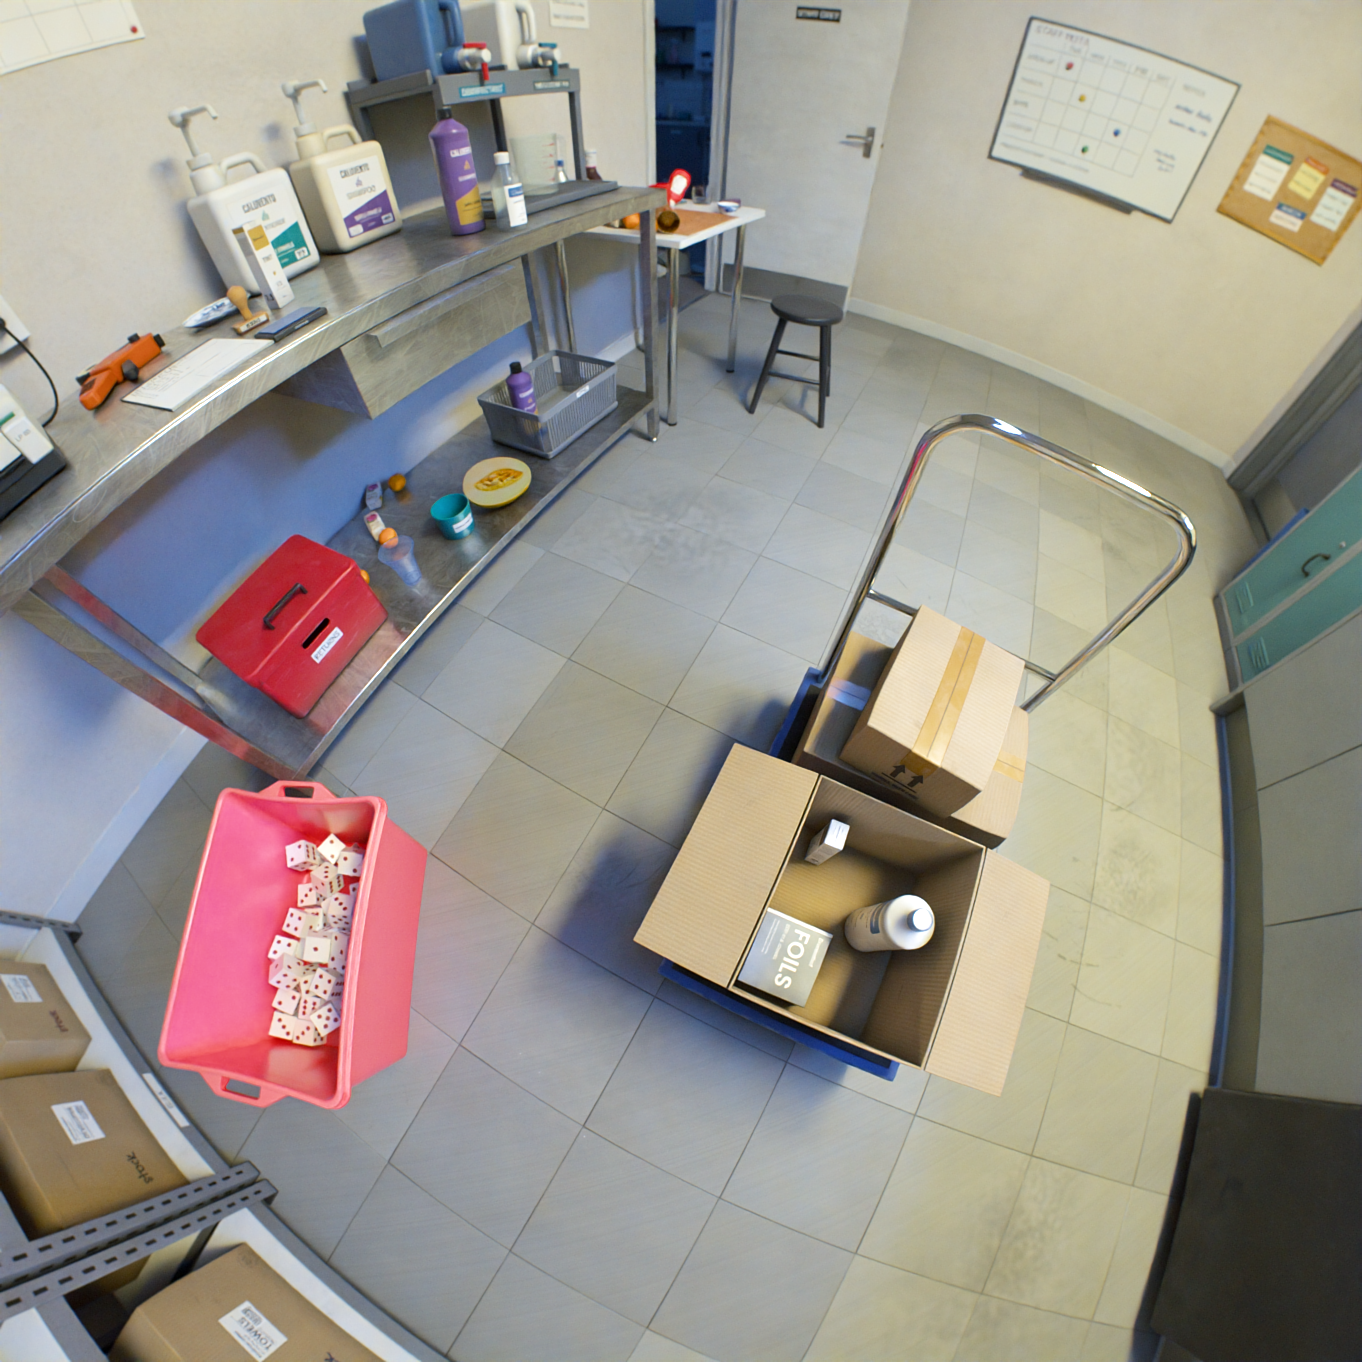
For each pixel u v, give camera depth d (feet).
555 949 3.207
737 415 6.550
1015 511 5.797
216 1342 1.099
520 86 2.593
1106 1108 2.542
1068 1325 1.769
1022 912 2.141
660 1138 2.594
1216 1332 1.256
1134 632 4.847
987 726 2.180
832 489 5.763
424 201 3.444
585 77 3.898
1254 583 4.455
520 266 2.866
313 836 3.383
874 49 4.790
